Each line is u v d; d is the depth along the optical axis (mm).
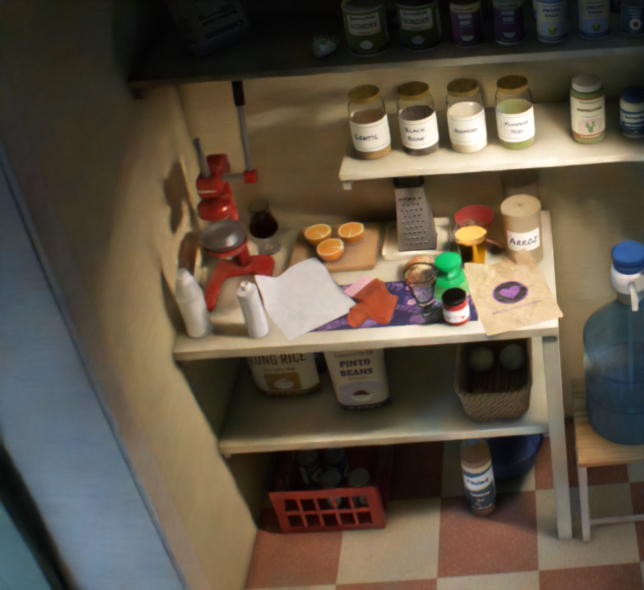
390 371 3016
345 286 2698
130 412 2167
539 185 2932
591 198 2972
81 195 2044
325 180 2859
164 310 2465
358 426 2829
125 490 2195
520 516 3098
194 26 2352
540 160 2534
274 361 2842
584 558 2962
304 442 2781
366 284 2697
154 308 2401
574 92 2528
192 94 2673
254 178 2519
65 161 1980
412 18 2344
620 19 2516
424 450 3332
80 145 2054
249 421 2848
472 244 2673
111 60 2238
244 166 2810
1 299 1878
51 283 1873
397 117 2737
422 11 2339
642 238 3068
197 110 2701
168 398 2441
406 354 3078
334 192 2883
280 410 2884
